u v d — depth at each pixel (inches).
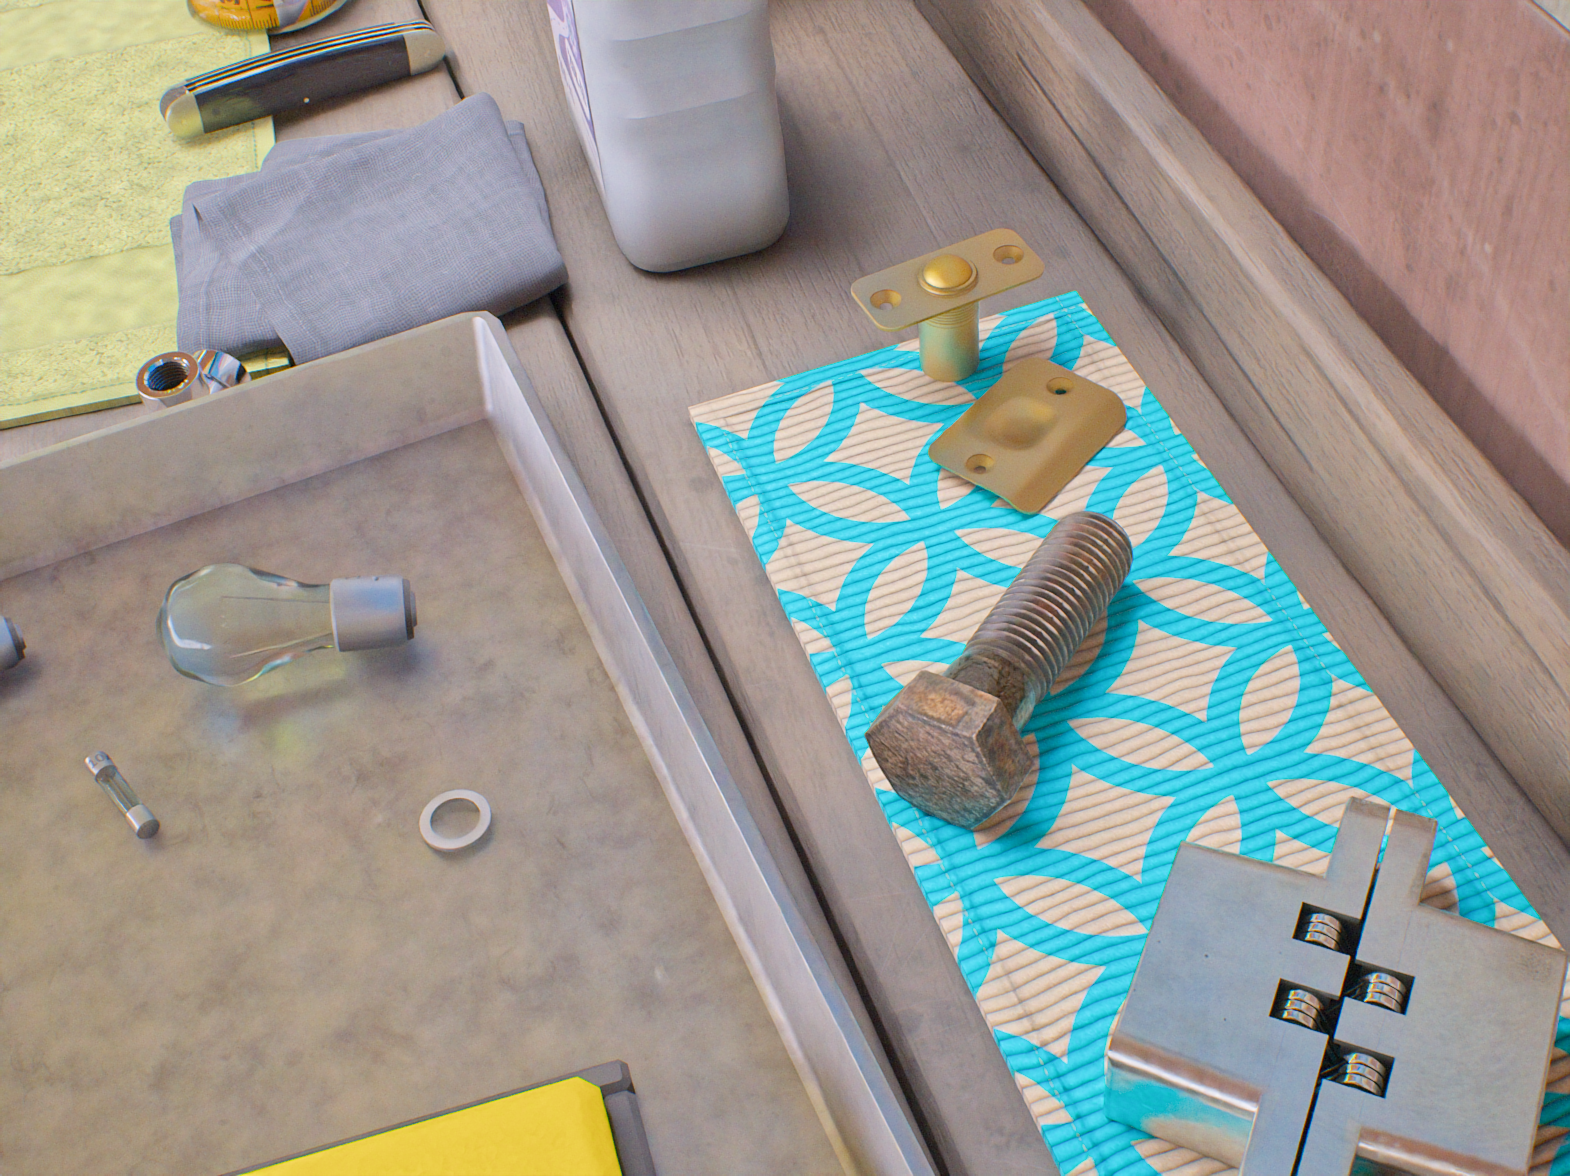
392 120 28.33
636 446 23.42
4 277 26.33
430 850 19.65
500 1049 18.10
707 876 19.18
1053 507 22.02
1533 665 18.15
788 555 21.84
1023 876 18.82
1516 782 19.29
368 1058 18.15
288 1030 18.41
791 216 26.13
